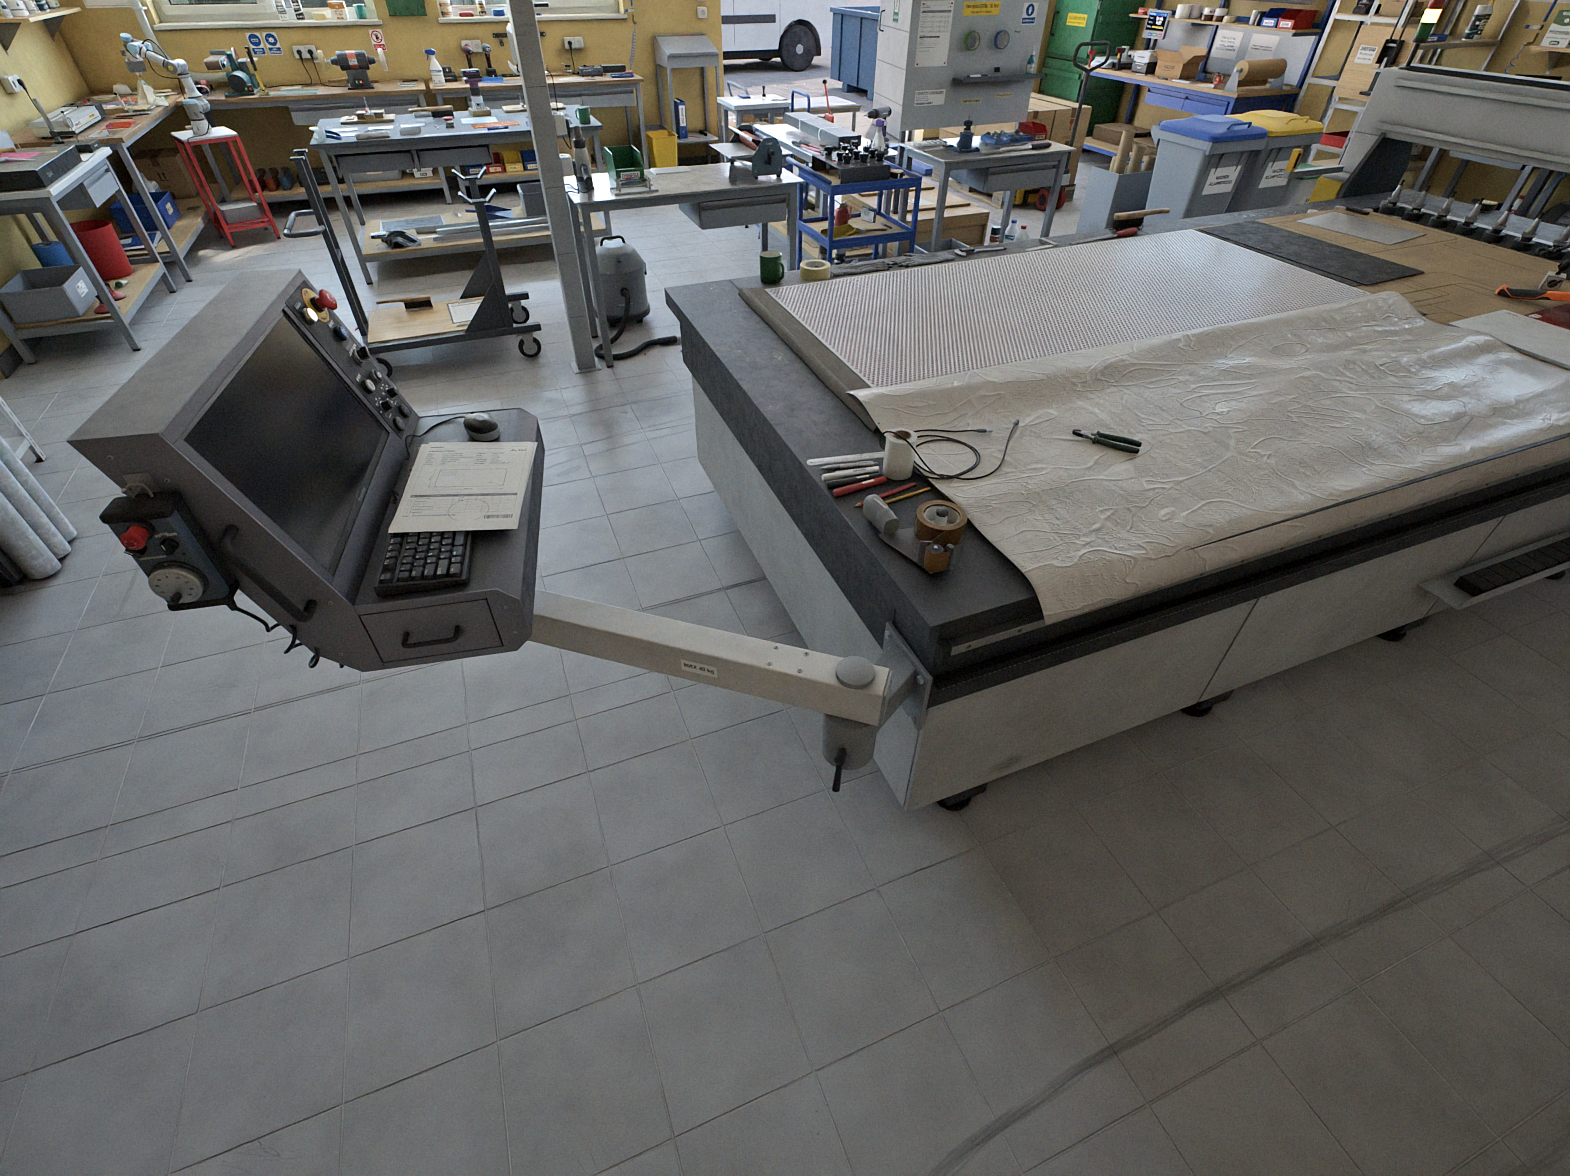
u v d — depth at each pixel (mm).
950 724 1678
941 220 4273
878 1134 1466
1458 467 1777
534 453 1473
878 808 2019
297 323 1307
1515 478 1980
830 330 2344
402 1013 1628
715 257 5551
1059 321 2407
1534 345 2265
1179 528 1562
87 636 2505
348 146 4558
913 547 1517
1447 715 2271
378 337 3906
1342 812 2015
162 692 2320
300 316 1323
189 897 1825
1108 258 2893
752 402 2029
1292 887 1854
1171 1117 1489
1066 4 7857
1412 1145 1456
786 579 2353
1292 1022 1623
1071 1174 1420
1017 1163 1433
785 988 1670
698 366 2654
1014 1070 1550
